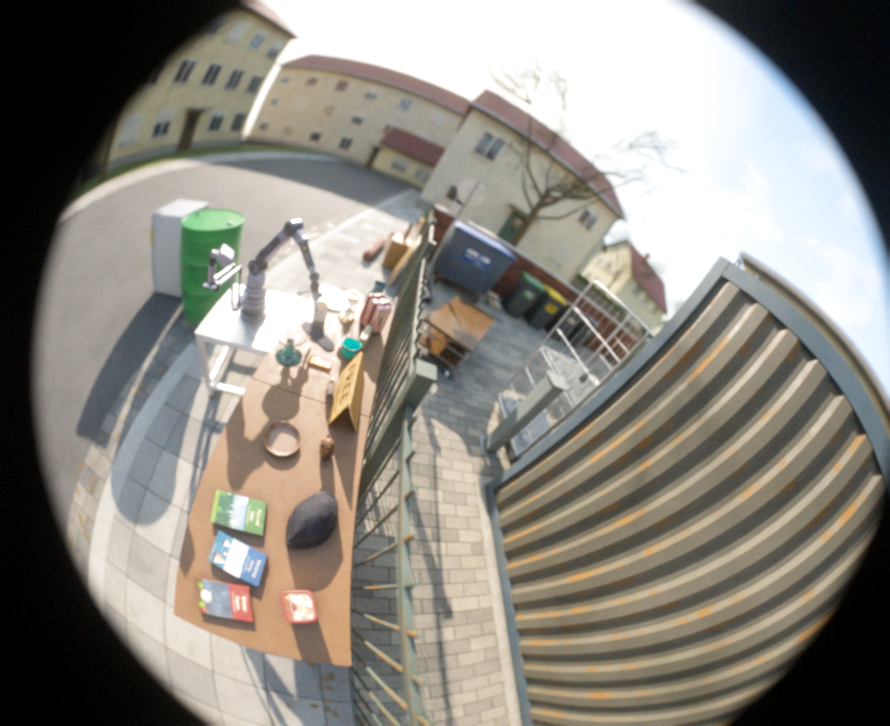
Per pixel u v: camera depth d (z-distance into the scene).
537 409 2.011
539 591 1.185
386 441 0.959
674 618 0.524
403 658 0.308
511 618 1.229
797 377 0.445
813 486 0.268
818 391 0.338
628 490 1.031
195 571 0.317
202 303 1.400
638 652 0.536
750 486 0.535
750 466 0.564
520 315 5.532
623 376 1.277
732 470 0.624
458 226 3.887
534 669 0.861
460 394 2.779
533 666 0.889
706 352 0.882
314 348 1.201
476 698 0.726
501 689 0.813
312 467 0.813
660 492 0.896
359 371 1.075
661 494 0.887
